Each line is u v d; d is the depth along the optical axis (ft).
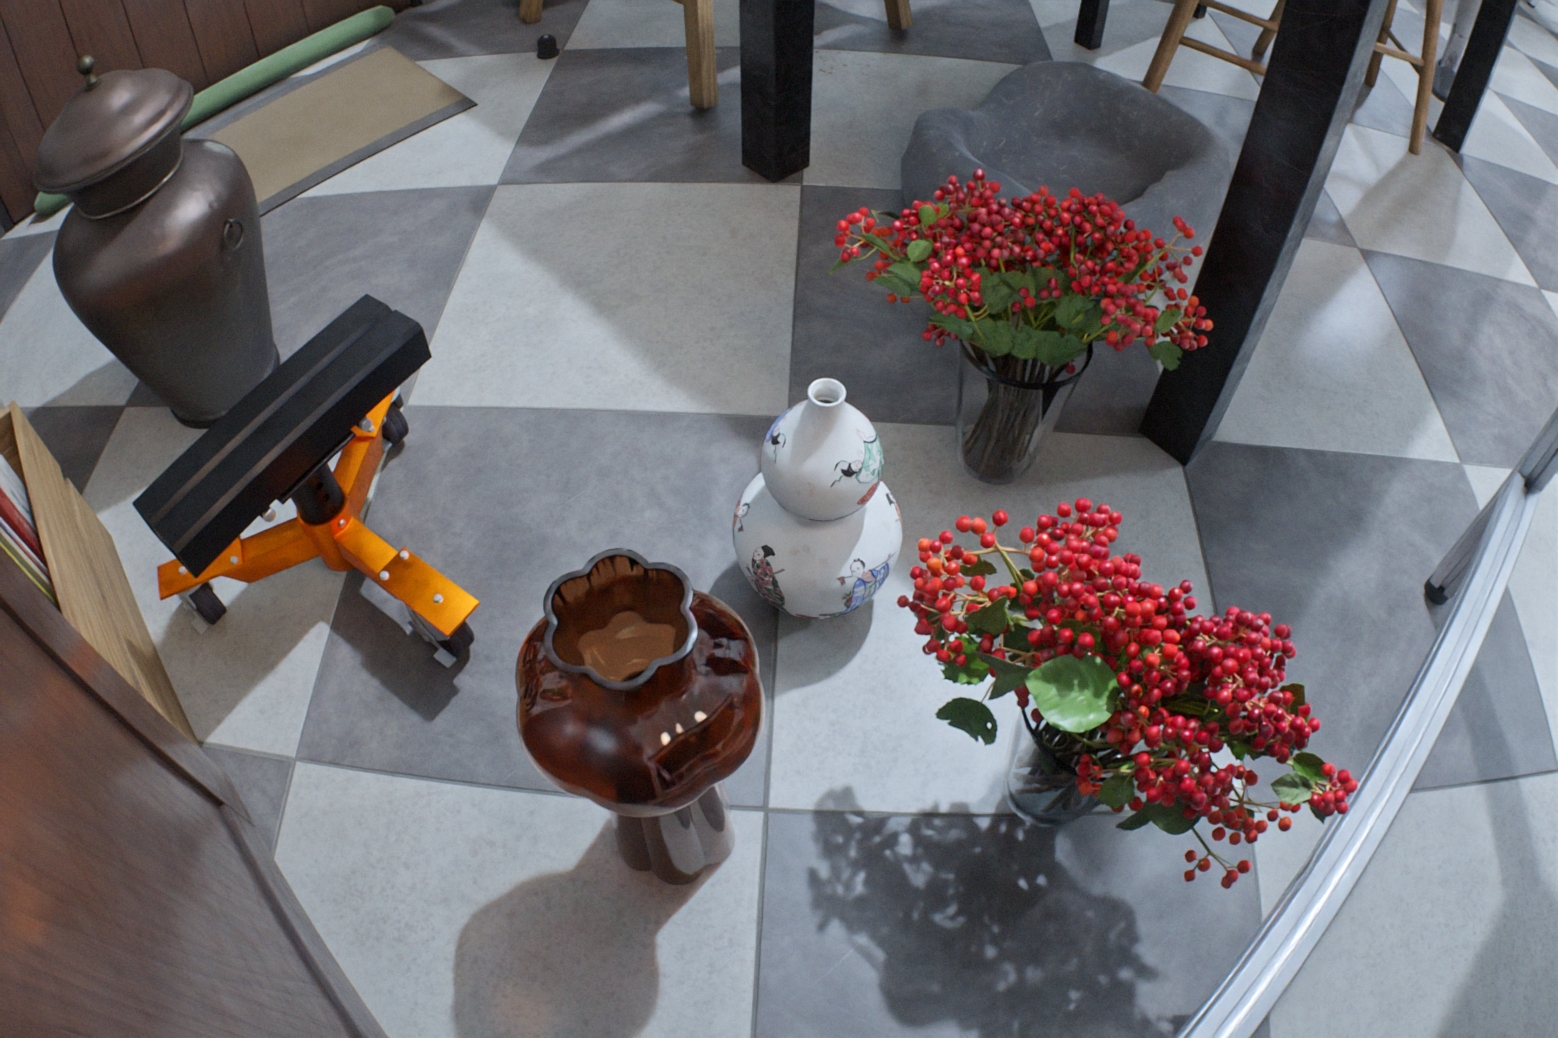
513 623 2.965
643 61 5.062
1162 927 2.391
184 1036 1.023
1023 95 4.308
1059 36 5.401
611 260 3.983
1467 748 2.650
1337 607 2.998
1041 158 4.301
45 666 1.437
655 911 2.446
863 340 3.702
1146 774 1.837
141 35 4.419
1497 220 4.587
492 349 3.673
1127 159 4.345
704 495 3.261
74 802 1.208
